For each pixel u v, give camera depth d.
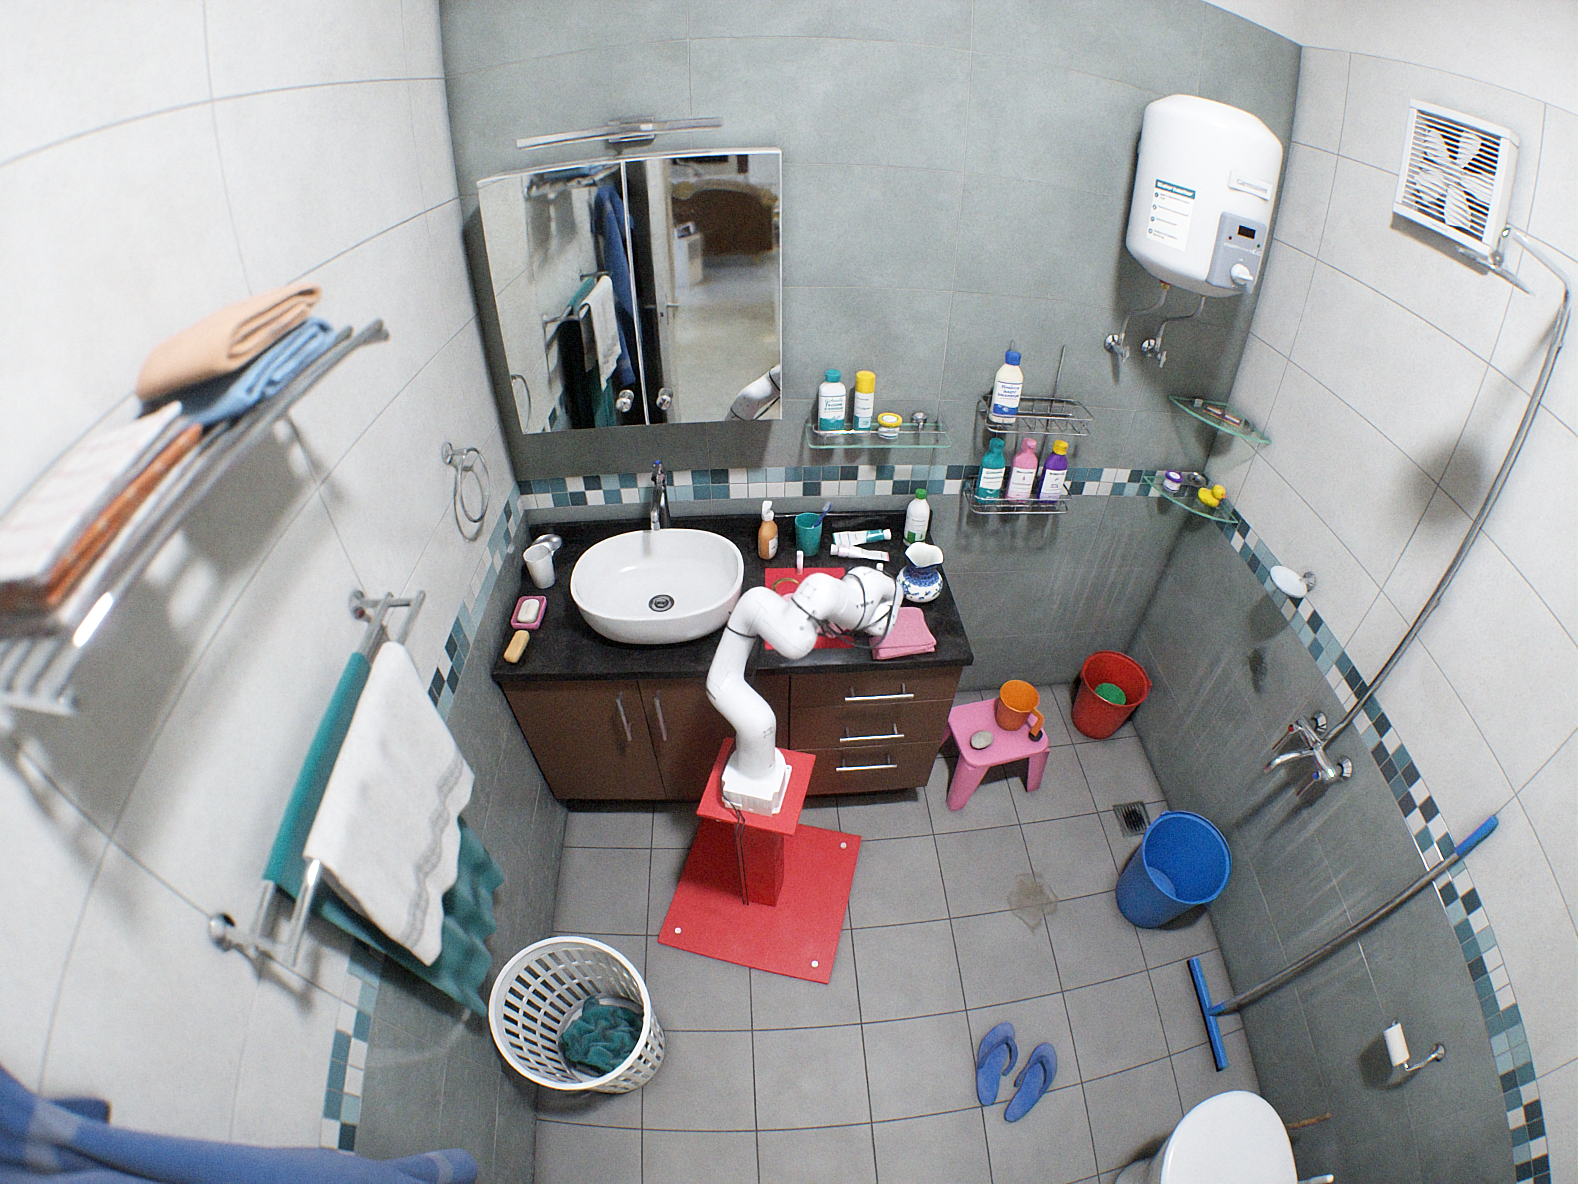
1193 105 0.900
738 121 1.168
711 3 0.976
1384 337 0.986
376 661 0.831
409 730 0.865
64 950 0.276
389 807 0.767
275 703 0.710
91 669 0.393
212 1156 0.278
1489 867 0.686
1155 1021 1.467
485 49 0.984
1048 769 2.189
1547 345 0.534
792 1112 1.374
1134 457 1.783
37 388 0.303
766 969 1.686
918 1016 1.574
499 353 1.494
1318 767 1.221
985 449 1.760
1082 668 2.205
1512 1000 0.505
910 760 1.870
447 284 1.225
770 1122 1.352
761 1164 1.259
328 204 0.745
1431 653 0.938
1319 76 0.882
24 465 0.300
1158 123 0.980
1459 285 0.722
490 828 1.422
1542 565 0.627
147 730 0.467
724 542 1.678
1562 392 0.523
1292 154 1.099
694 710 1.660
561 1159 1.232
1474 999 0.610
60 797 0.327
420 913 0.795
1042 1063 1.417
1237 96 1.034
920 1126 1.326
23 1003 0.200
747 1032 1.551
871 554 1.826
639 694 1.610
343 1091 0.640
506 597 1.657
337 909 0.686
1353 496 1.177
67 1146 0.138
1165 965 1.599
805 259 1.395
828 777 1.904
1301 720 1.307
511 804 1.579
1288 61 0.929
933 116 1.164
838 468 1.786
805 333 1.522
